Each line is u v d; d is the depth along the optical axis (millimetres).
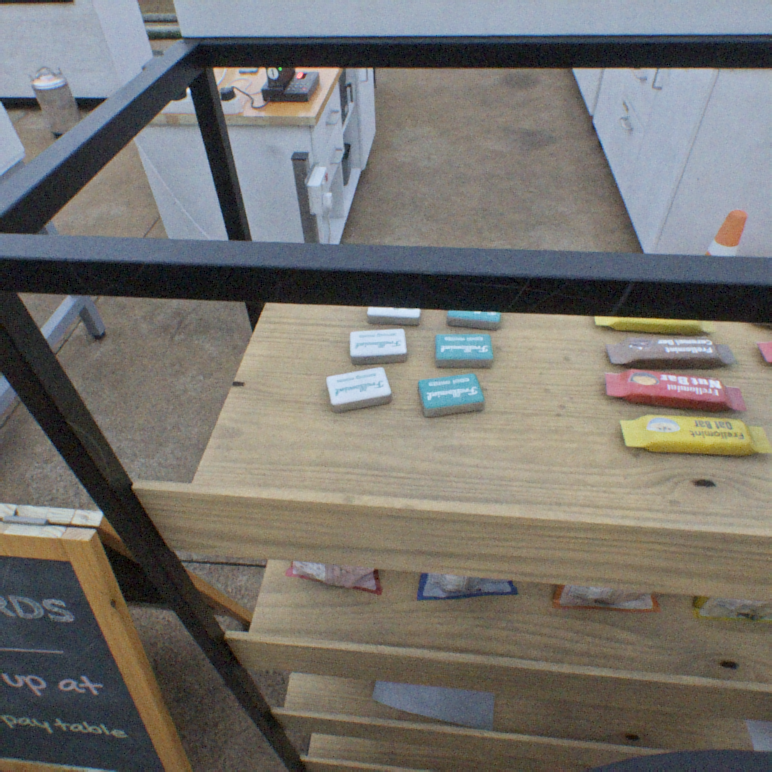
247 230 606
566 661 646
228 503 400
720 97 1899
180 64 440
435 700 872
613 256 231
